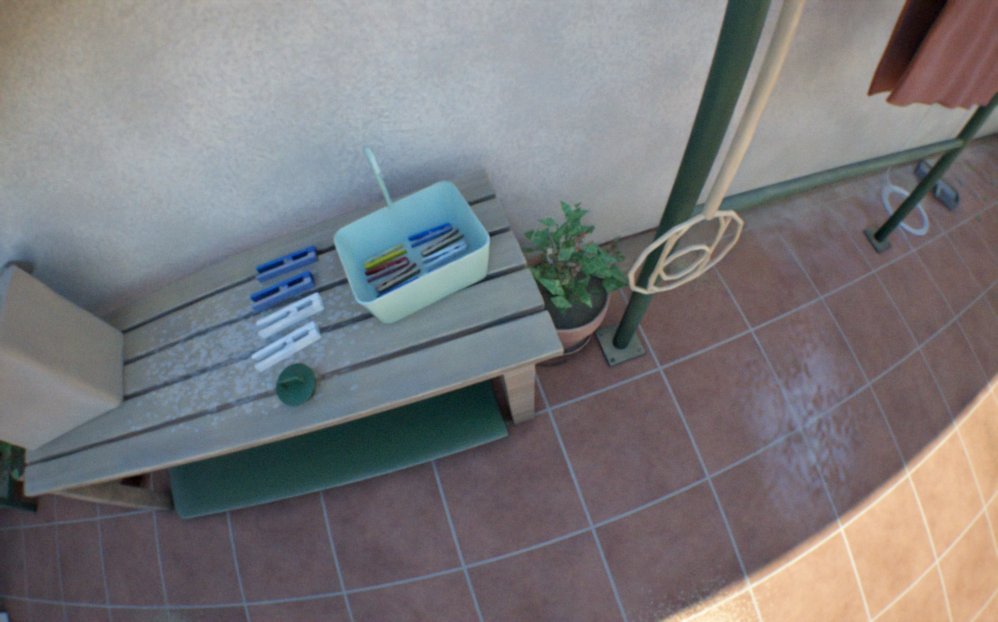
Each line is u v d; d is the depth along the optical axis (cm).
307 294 68.6
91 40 33.9
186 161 57.1
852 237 111.6
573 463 93.0
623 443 93.7
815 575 70.8
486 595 80.9
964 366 84.8
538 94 69.3
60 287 64.8
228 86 49.8
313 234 73.4
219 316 67.6
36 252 55.1
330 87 56.6
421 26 52.5
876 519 73.1
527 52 61.1
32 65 31.1
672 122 83.4
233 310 67.8
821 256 109.8
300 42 48.6
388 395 58.1
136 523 92.0
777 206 120.0
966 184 117.6
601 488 89.5
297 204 74.4
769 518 79.9
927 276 101.1
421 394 57.8
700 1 57.0
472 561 84.8
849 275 105.6
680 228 52.1
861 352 94.2
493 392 102.1
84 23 31.6
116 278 70.6
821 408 89.6
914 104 94.8
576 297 92.9
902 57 41.3
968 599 52.6
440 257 66.1
